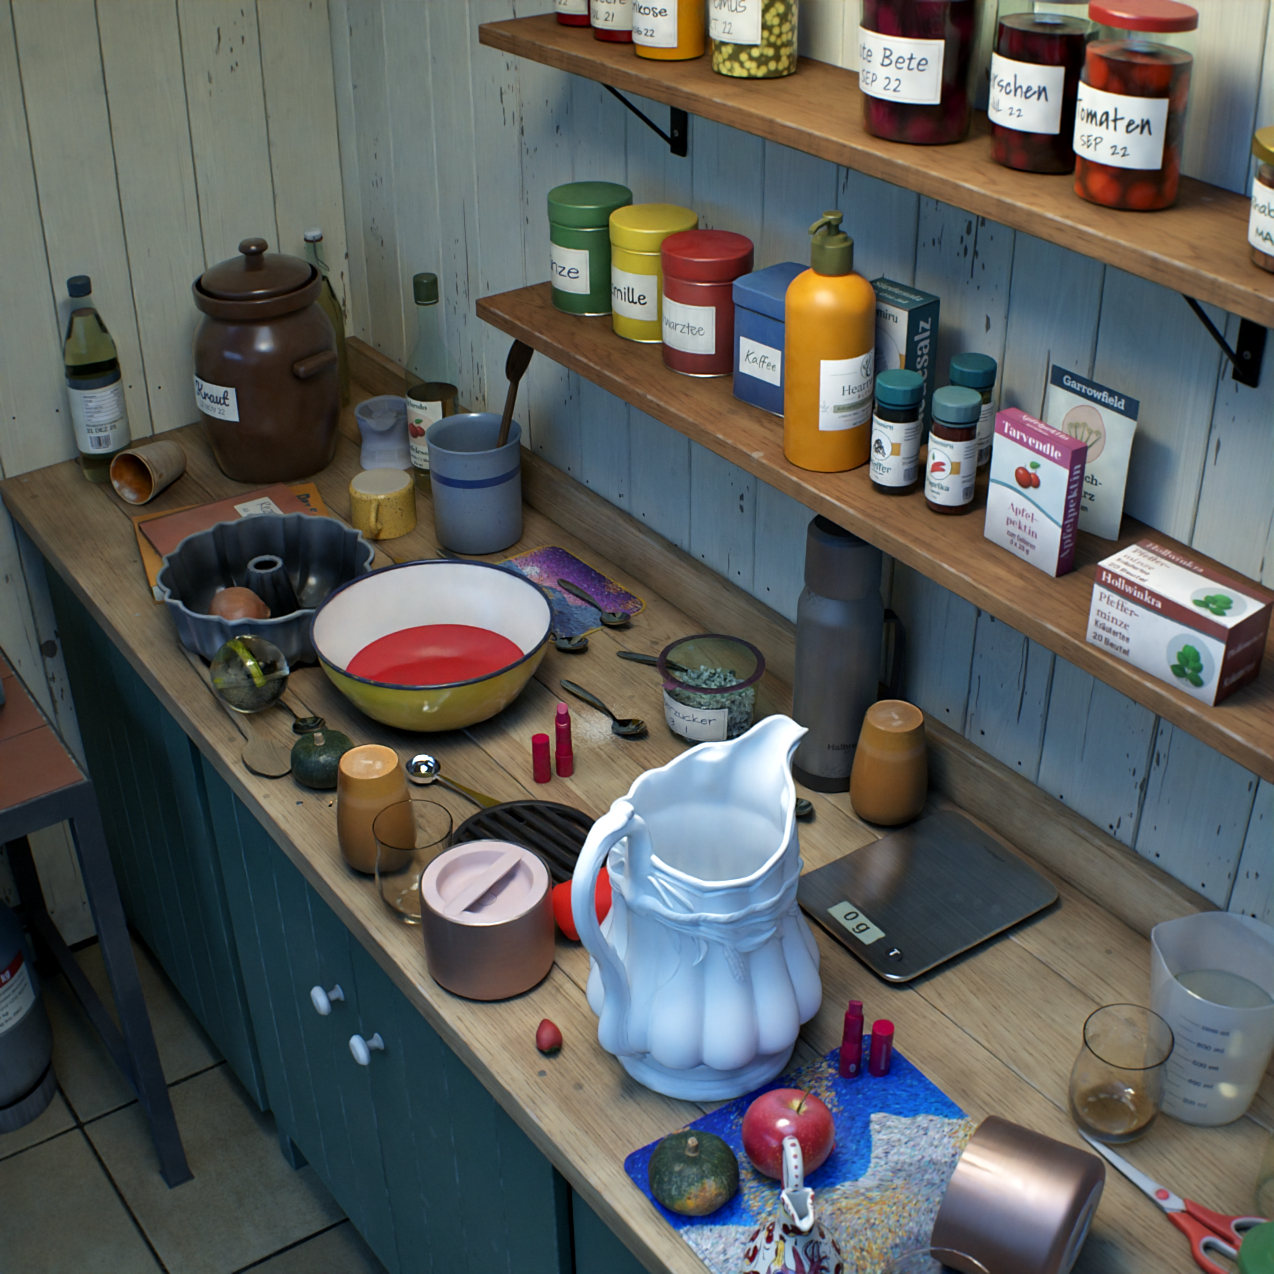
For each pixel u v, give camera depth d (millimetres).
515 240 2200
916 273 1603
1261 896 1481
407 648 1967
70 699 2678
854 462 1536
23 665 2600
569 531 2277
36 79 2217
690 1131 1338
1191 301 1225
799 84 1520
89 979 2827
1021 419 1363
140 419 2544
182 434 2557
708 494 2018
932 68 1306
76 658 2499
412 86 2297
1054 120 1257
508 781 1815
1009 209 1233
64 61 2229
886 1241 1295
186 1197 2430
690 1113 1417
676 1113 1417
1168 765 1531
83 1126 2547
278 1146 2521
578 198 1819
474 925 1477
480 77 2142
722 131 1774
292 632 1941
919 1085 1437
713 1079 1423
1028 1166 1208
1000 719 1709
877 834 1734
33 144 2256
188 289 2498
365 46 2374
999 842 1720
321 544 2131
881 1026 1425
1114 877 1603
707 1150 1319
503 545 2231
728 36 1515
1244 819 1471
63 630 2517
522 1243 1650
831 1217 1317
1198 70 1258
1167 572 1247
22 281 2335
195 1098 2601
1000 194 1240
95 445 2385
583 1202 1472
